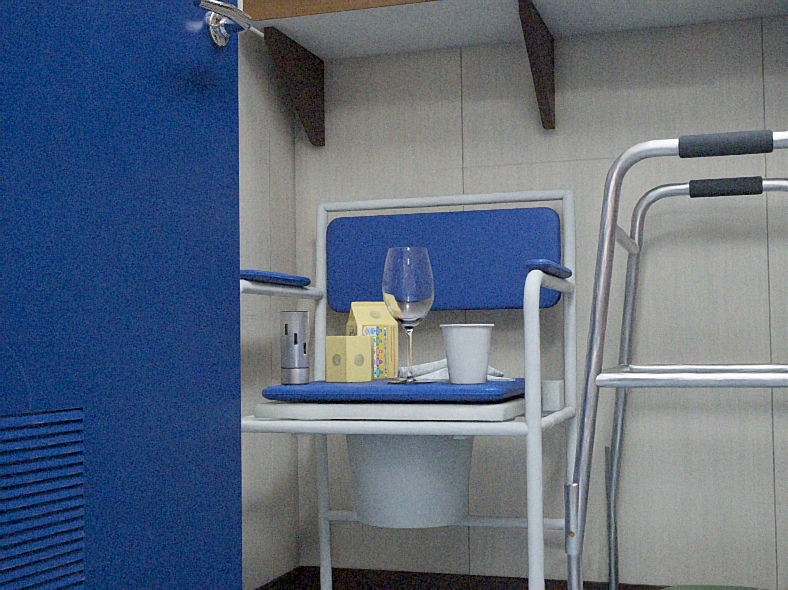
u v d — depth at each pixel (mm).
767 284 2057
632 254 2032
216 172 1549
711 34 2104
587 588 2134
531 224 2101
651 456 2112
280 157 2285
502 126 2224
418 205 2193
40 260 1207
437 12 2015
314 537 2320
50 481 1214
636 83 2145
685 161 2111
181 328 1457
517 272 2106
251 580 2095
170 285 1437
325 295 2237
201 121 1517
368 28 2112
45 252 1215
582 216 2168
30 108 1199
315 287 2241
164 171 1431
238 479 1581
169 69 1449
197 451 1484
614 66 2159
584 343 2159
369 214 2306
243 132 2111
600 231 1582
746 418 2061
